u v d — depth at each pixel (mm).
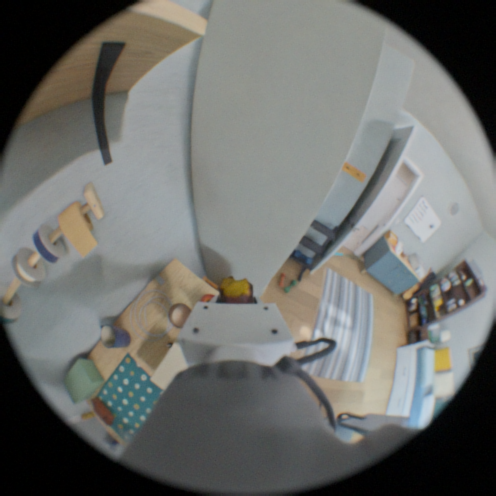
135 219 273
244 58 83
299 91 112
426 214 685
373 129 436
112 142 113
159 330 300
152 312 334
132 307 313
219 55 81
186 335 81
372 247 1697
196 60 94
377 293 1492
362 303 1347
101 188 143
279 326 102
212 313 122
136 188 234
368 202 790
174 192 366
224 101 176
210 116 214
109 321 230
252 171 273
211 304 141
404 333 803
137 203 258
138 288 366
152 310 339
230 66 104
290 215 295
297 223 298
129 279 313
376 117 350
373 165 624
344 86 66
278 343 81
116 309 266
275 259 422
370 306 1306
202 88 159
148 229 334
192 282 455
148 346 246
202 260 806
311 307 1298
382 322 1084
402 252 1107
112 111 68
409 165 637
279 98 136
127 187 208
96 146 86
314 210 254
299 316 1213
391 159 475
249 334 92
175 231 463
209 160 306
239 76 121
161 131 201
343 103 91
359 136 555
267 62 82
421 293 916
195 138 275
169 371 174
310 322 1167
